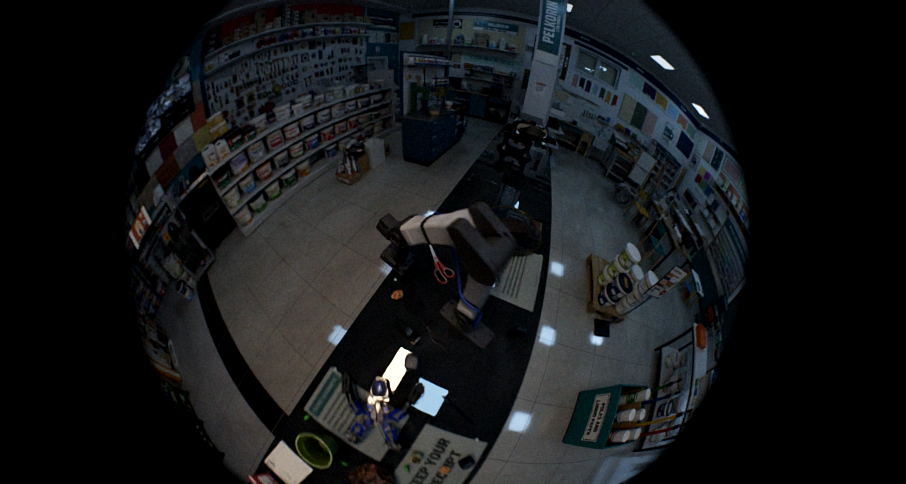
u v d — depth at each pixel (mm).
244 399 708
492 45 3959
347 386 421
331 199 2592
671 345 997
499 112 5801
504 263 320
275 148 2032
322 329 1430
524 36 3422
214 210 1660
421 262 789
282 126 2100
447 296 697
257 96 2267
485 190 1150
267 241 2000
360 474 202
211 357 798
